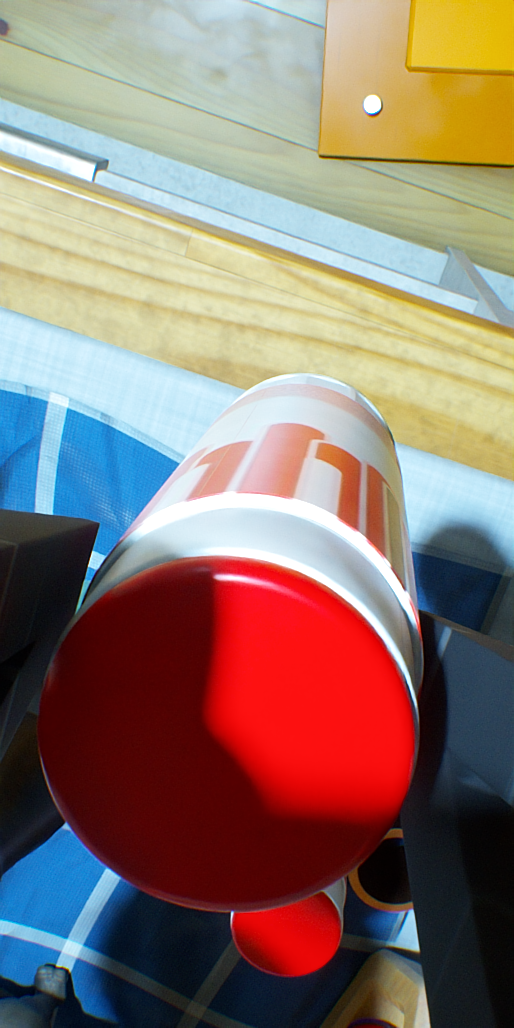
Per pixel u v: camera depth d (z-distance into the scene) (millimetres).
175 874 91
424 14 431
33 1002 422
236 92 1178
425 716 108
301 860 90
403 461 376
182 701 87
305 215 1155
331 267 410
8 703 95
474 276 989
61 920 440
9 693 94
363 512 110
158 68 1176
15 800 271
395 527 119
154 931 438
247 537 90
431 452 407
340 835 89
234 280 393
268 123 1185
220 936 437
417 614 105
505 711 92
